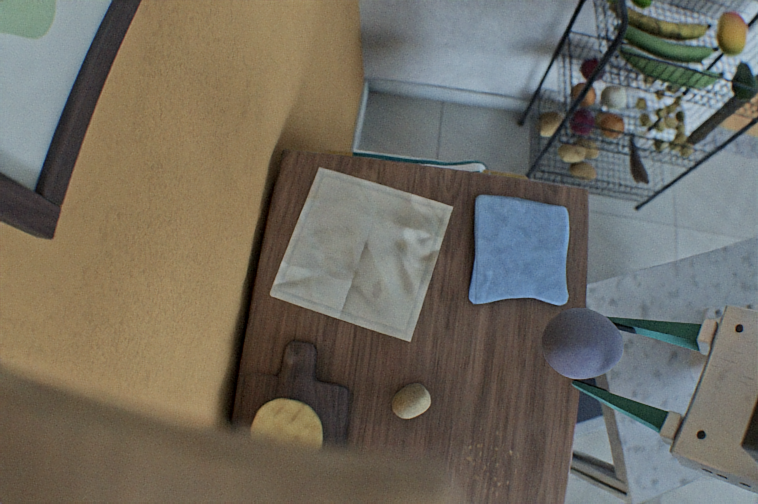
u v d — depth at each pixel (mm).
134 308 366
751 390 265
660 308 758
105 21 248
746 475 237
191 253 470
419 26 1343
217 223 530
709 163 1651
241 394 617
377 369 625
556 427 602
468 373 622
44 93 215
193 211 462
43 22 200
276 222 675
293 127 804
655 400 719
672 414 304
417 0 1235
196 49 404
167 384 439
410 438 602
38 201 217
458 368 624
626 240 1575
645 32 955
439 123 1686
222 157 516
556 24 1229
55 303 263
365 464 61
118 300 340
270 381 606
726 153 1663
